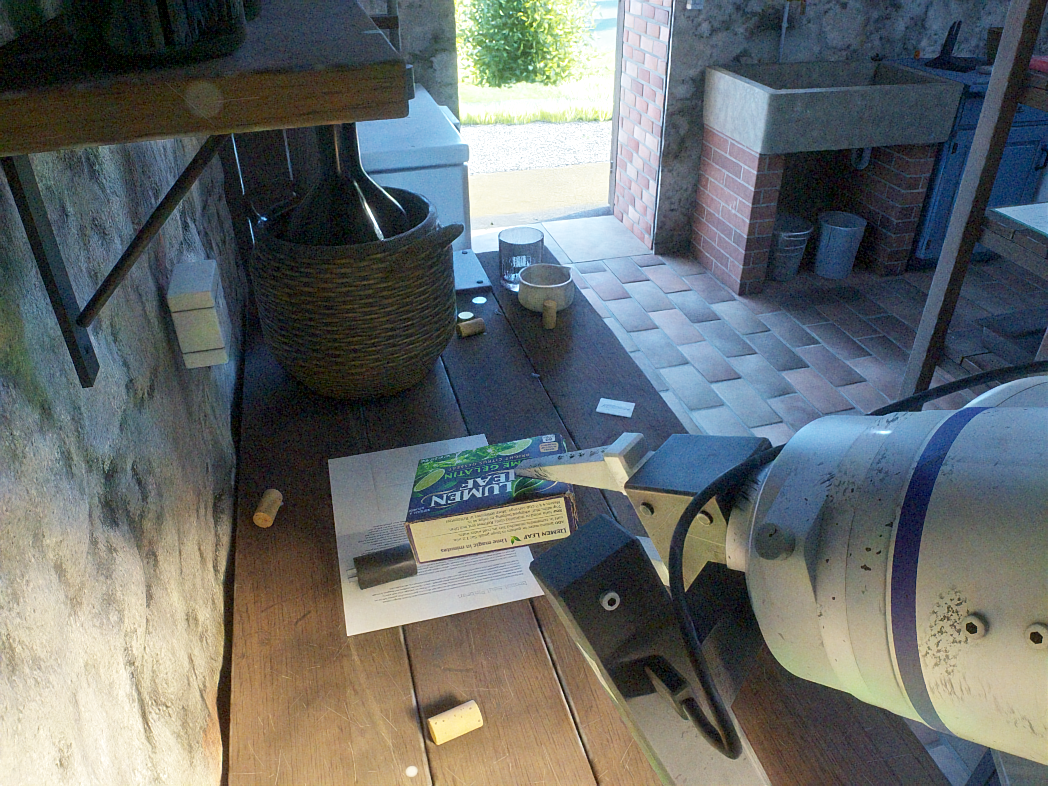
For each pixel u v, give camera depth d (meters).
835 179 3.676
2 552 0.351
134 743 0.490
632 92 3.621
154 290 0.732
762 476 0.276
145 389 0.641
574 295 1.411
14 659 0.338
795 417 2.559
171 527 0.661
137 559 0.538
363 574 0.805
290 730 0.687
